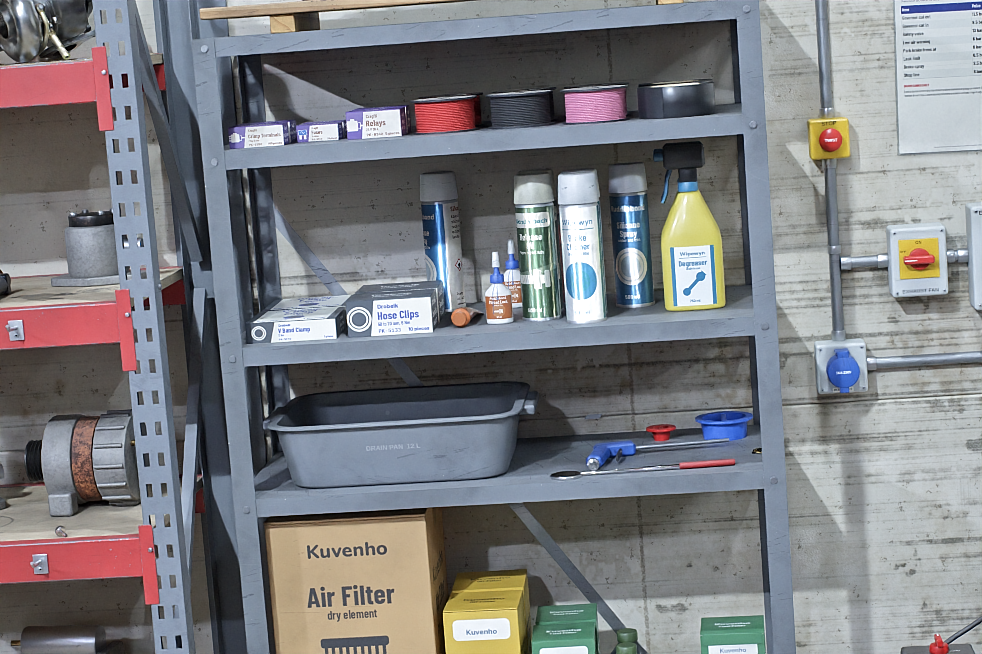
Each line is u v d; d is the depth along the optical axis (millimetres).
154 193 4025
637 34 3920
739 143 3931
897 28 3882
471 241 3994
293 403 3923
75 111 4015
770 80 3914
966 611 4021
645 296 3787
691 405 4006
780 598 3635
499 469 3708
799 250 3953
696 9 3513
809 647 4052
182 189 3866
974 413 3970
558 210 3975
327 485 3718
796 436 3999
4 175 4042
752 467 3639
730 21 3902
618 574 4060
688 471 3644
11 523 3779
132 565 3605
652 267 3977
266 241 4019
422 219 3904
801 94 3914
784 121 3923
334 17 3956
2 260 4064
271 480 3823
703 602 4055
